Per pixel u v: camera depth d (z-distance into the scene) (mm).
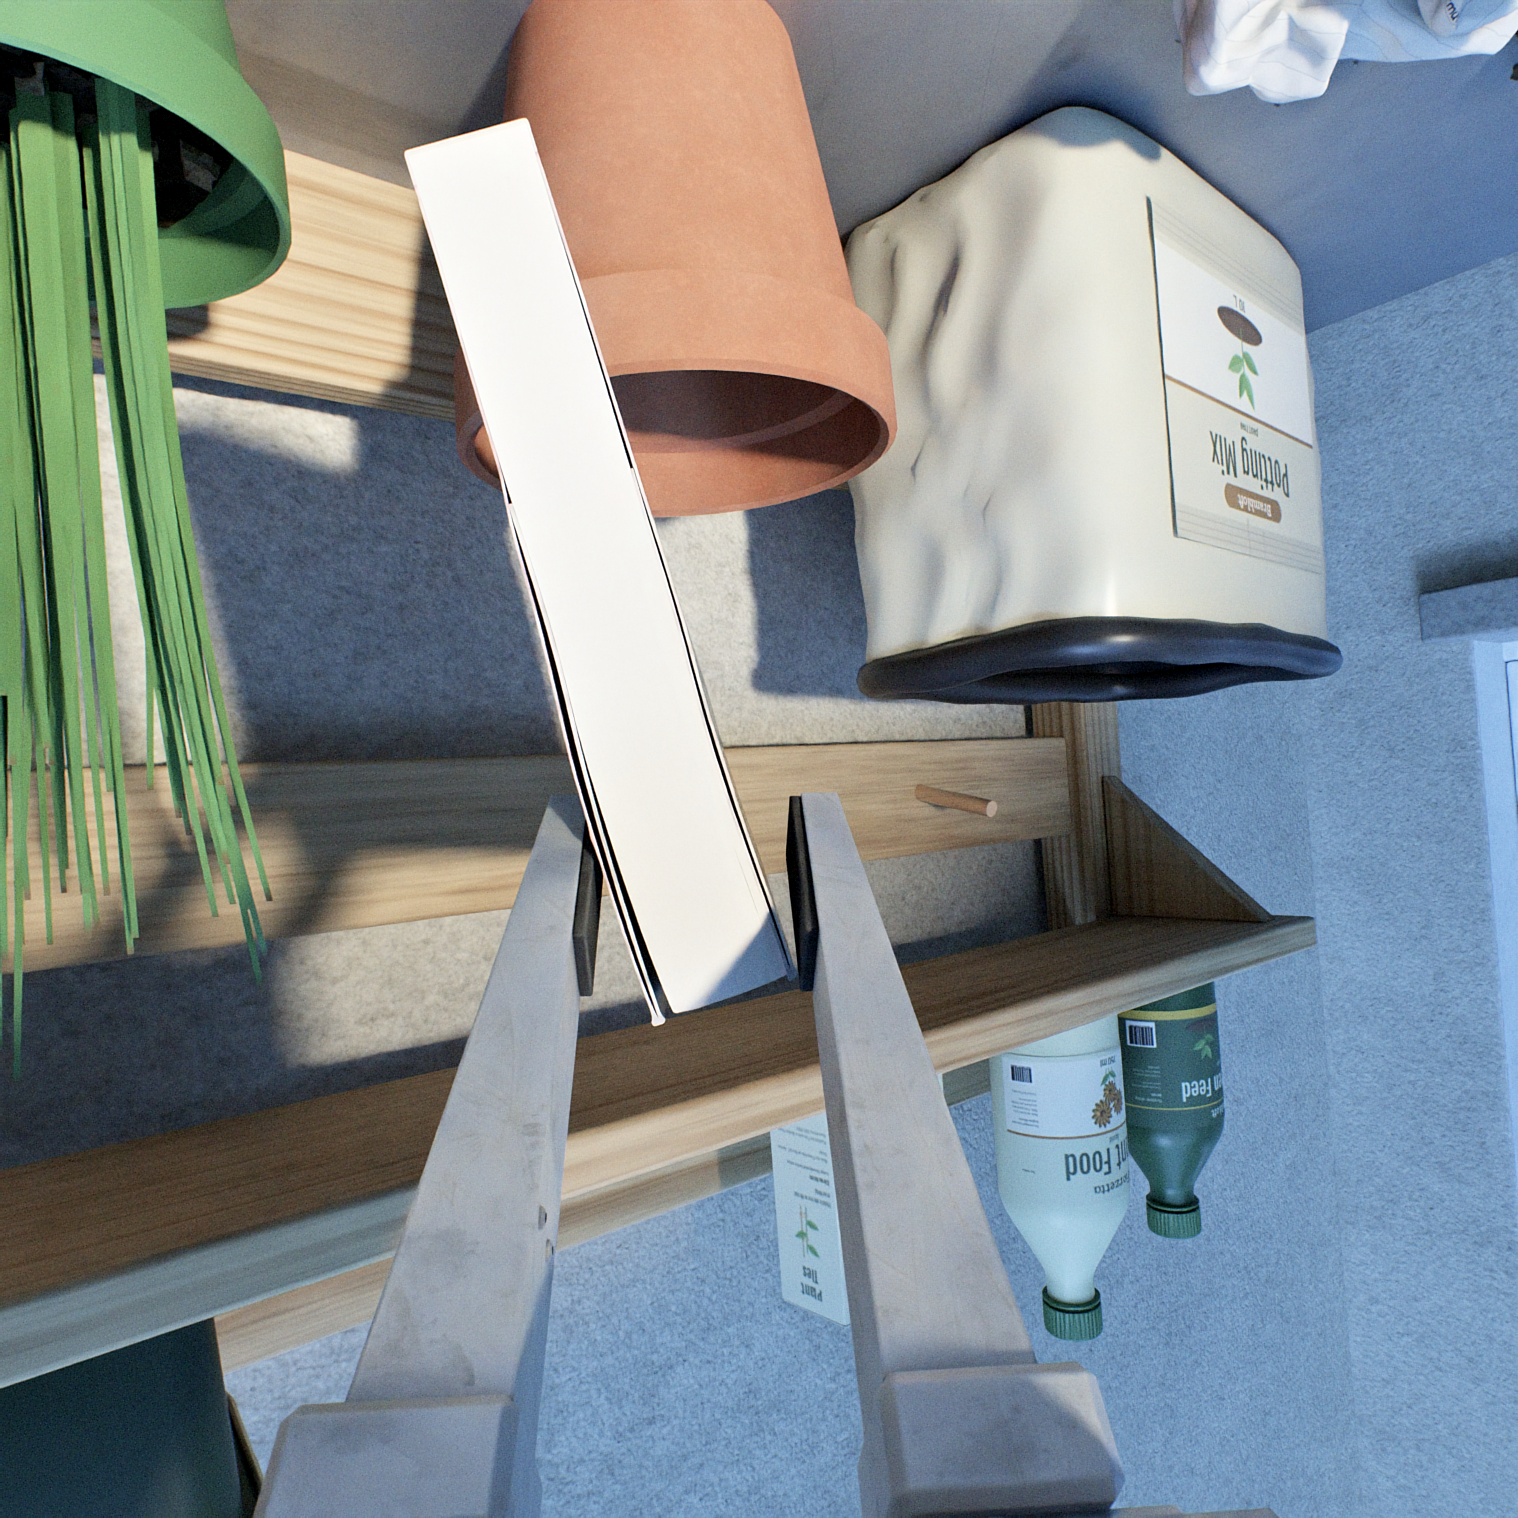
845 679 647
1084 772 715
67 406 244
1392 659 976
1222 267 455
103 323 257
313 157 404
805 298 308
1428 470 945
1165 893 687
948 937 693
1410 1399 996
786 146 330
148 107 251
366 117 384
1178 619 409
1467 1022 942
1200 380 432
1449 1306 965
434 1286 106
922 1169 120
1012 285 410
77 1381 251
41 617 272
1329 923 1034
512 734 503
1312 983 1030
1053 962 556
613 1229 480
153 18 223
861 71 379
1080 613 398
